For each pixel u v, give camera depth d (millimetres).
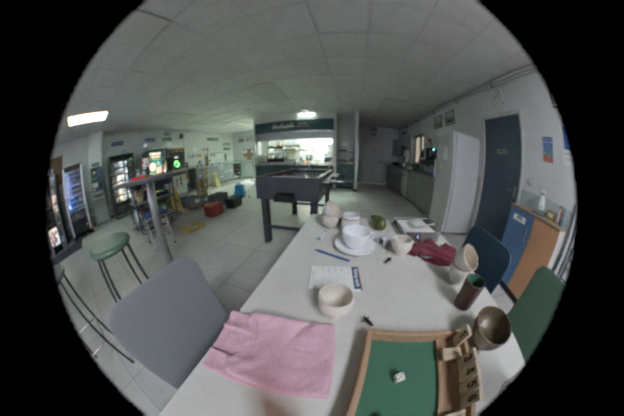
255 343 240
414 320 276
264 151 6590
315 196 1759
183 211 3093
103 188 1818
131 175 2749
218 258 1683
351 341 255
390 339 232
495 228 1318
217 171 7013
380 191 5541
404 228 698
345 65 1967
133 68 630
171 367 184
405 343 218
